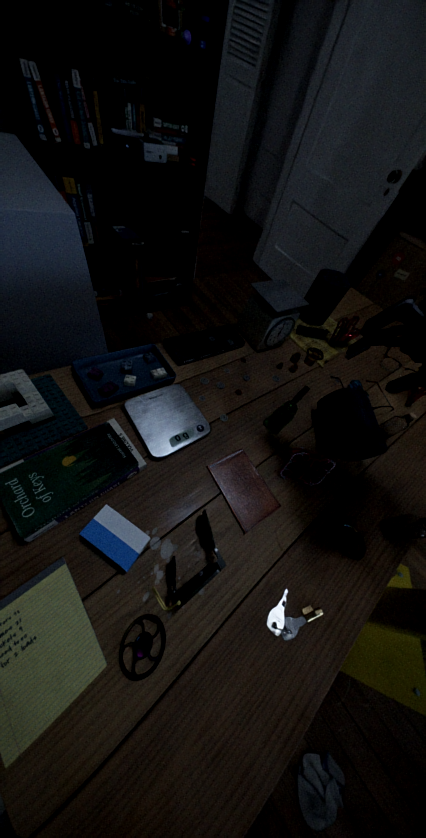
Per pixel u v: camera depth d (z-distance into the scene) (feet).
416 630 2.823
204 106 4.234
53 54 3.601
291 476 1.804
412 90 5.032
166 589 1.313
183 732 1.096
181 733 1.093
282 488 1.769
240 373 2.342
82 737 1.035
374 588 1.561
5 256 2.405
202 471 1.696
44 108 3.449
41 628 1.144
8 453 1.492
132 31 3.233
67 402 1.736
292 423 2.136
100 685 1.110
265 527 1.592
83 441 1.489
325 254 7.061
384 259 6.649
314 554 1.578
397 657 3.438
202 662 1.210
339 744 2.940
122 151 3.999
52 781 0.971
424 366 1.202
